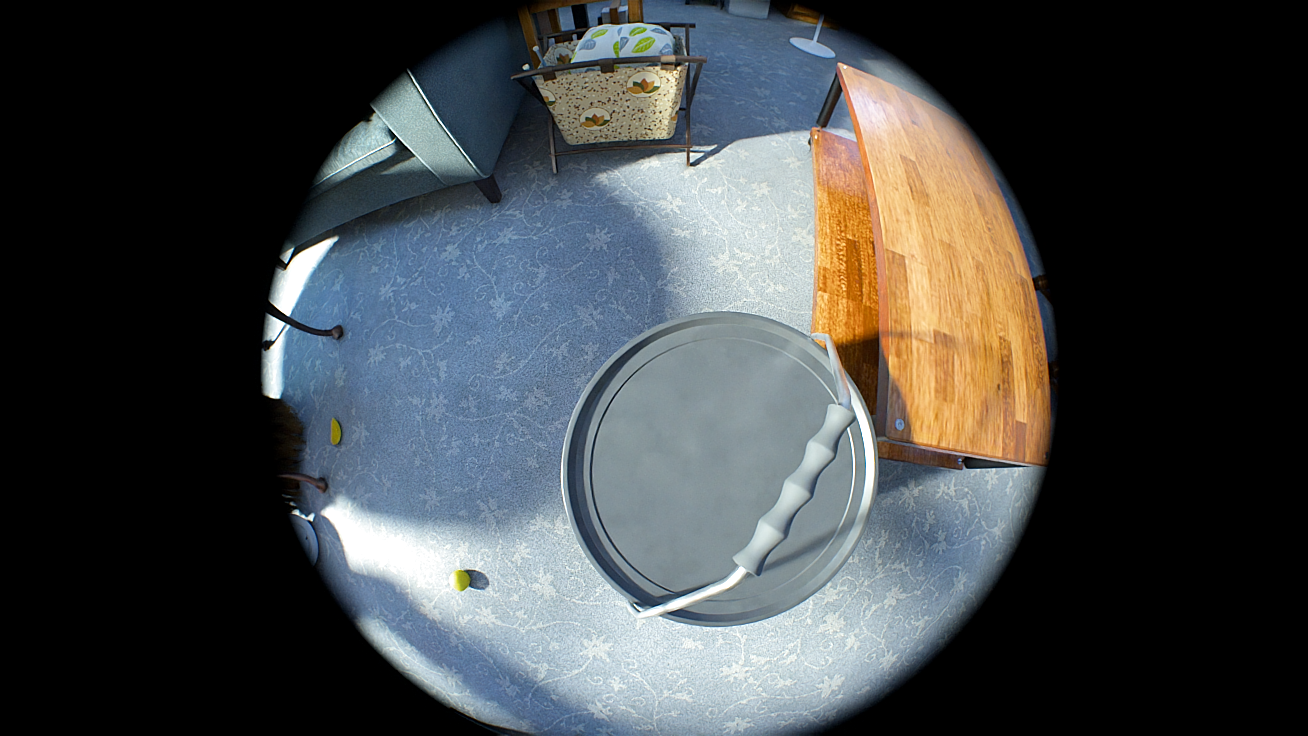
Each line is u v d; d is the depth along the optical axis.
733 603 0.275
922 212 0.429
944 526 0.633
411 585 0.611
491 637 0.588
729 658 0.581
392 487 0.673
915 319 0.380
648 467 0.310
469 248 0.829
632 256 0.810
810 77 1.063
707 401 0.324
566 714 0.533
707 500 0.302
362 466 0.683
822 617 0.598
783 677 0.559
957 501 0.647
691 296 0.782
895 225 0.418
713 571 0.285
